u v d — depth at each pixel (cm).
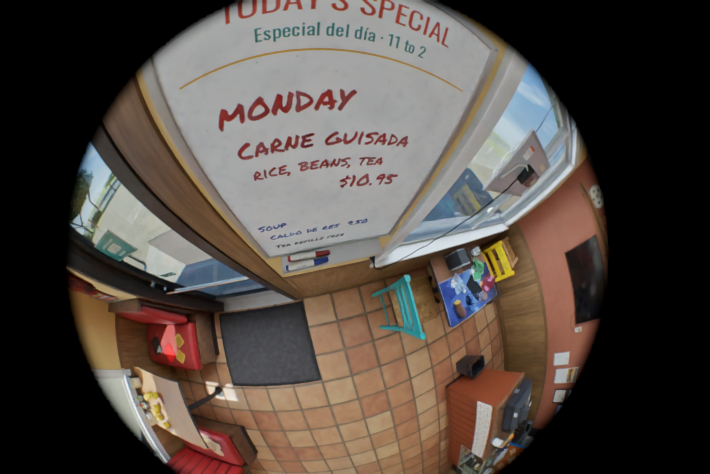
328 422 104.3
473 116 13.5
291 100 11.2
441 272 100.3
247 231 31.3
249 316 145.3
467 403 74.4
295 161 19.6
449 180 29.6
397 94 11.8
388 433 96.5
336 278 103.3
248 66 5.8
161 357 70.4
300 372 127.6
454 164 23.7
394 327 119.7
